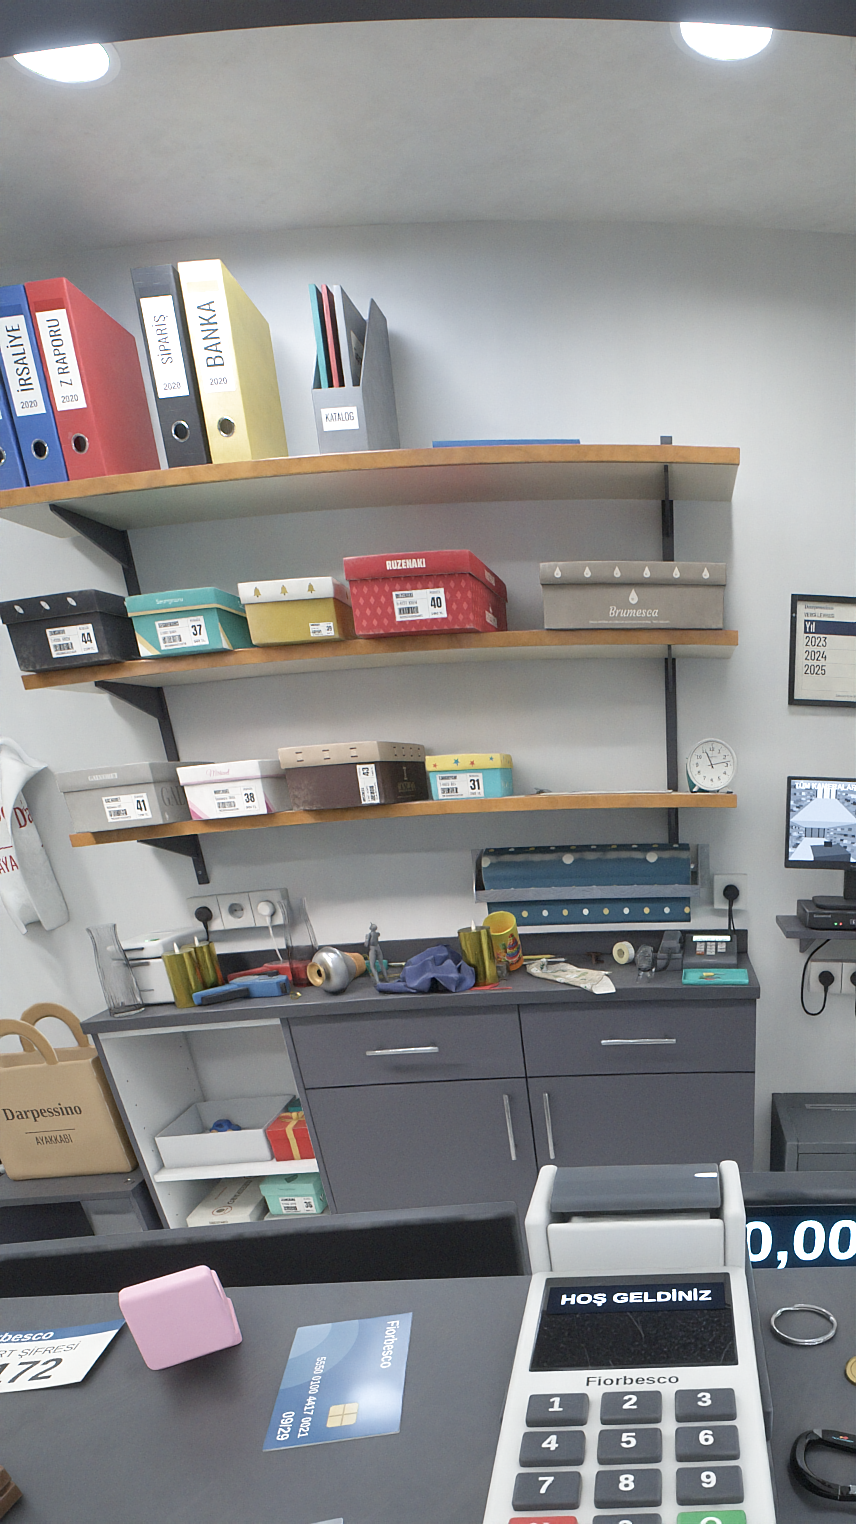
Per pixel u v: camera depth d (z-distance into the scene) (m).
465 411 1.425
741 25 0.711
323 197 1.130
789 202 1.198
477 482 1.406
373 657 1.552
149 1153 1.998
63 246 1.152
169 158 0.989
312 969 1.785
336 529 1.528
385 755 1.570
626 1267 0.322
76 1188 2.008
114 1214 2.465
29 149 0.917
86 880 1.893
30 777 1.693
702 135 1.036
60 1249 0.472
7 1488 0.278
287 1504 0.289
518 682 1.752
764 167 1.109
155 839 1.709
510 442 1.308
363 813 1.650
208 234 1.187
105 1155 2.045
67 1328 0.374
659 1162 2.112
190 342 1.154
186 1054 2.155
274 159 1.026
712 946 2.015
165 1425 0.321
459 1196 2.122
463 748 1.826
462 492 1.457
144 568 1.520
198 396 1.201
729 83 0.929
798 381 1.435
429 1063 1.909
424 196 1.154
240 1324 0.379
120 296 1.230
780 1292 0.407
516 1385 0.272
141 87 0.845
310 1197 2.141
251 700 1.708
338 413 1.238
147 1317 0.319
